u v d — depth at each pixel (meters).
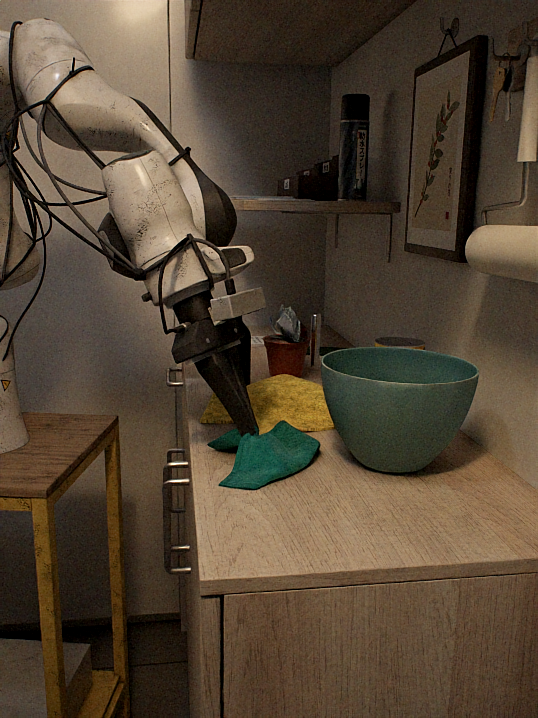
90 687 1.478
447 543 0.613
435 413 0.709
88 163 1.594
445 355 0.836
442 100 0.926
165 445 1.781
